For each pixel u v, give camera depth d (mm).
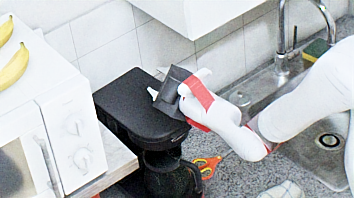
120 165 1348
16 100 1187
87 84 1200
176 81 1363
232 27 1951
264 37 2050
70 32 1633
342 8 2211
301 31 2140
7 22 1375
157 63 1842
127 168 1356
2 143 1149
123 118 1551
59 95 1177
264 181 1690
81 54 1681
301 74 2019
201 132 1894
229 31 1951
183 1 1403
